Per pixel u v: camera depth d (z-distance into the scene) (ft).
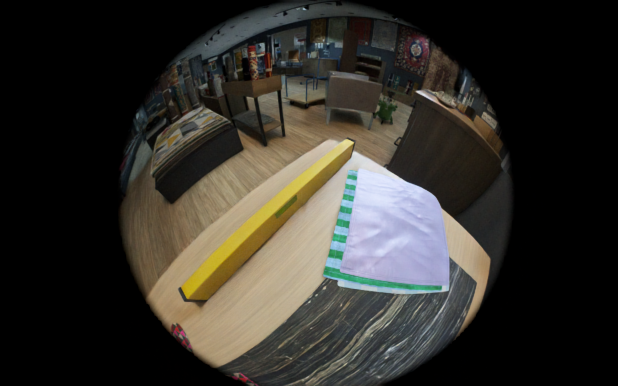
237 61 2.833
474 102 1.683
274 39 13.826
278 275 0.581
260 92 3.405
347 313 0.481
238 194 3.746
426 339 0.326
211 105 6.344
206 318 0.395
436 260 0.587
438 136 1.347
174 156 2.951
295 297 0.528
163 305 0.329
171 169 3.019
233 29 6.916
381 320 0.449
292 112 7.032
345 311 0.487
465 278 0.489
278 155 4.747
